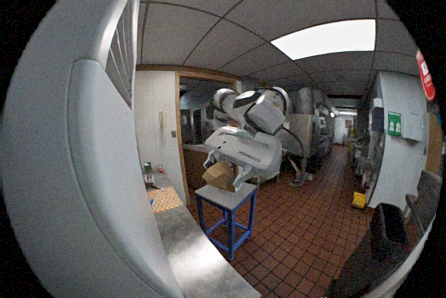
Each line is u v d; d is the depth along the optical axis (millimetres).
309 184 2324
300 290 488
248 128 315
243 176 231
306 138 2092
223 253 1075
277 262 869
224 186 241
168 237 413
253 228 1419
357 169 1935
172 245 375
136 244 90
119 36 87
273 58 1340
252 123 281
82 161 51
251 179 2335
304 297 403
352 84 1346
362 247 355
